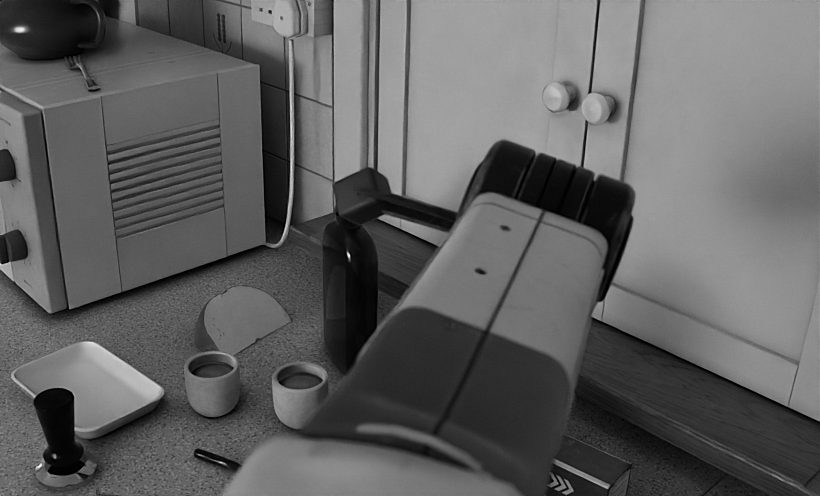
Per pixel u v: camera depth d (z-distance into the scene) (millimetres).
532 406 255
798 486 830
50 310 1185
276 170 1470
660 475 953
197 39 1535
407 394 243
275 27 1269
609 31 966
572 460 897
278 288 1303
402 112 1236
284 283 1317
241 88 1280
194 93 1230
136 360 1124
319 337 1187
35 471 913
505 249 348
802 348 911
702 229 961
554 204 426
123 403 1030
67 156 1131
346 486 200
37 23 1245
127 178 1206
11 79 1203
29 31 1245
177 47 1371
